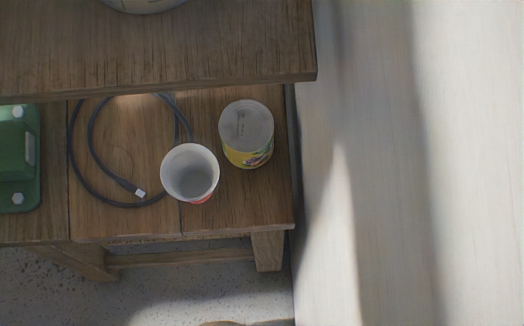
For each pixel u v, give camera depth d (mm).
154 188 1213
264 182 1212
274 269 1995
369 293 497
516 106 189
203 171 1209
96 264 1753
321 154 806
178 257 1851
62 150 1228
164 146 1227
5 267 2051
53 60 559
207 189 1210
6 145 1156
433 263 299
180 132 1231
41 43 563
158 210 1205
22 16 568
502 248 209
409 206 342
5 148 1155
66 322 2018
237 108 1133
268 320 2012
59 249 1443
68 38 563
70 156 1218
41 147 1230
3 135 1159
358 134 500
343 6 525
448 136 262
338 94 601
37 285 2039
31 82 556
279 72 555
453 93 251
